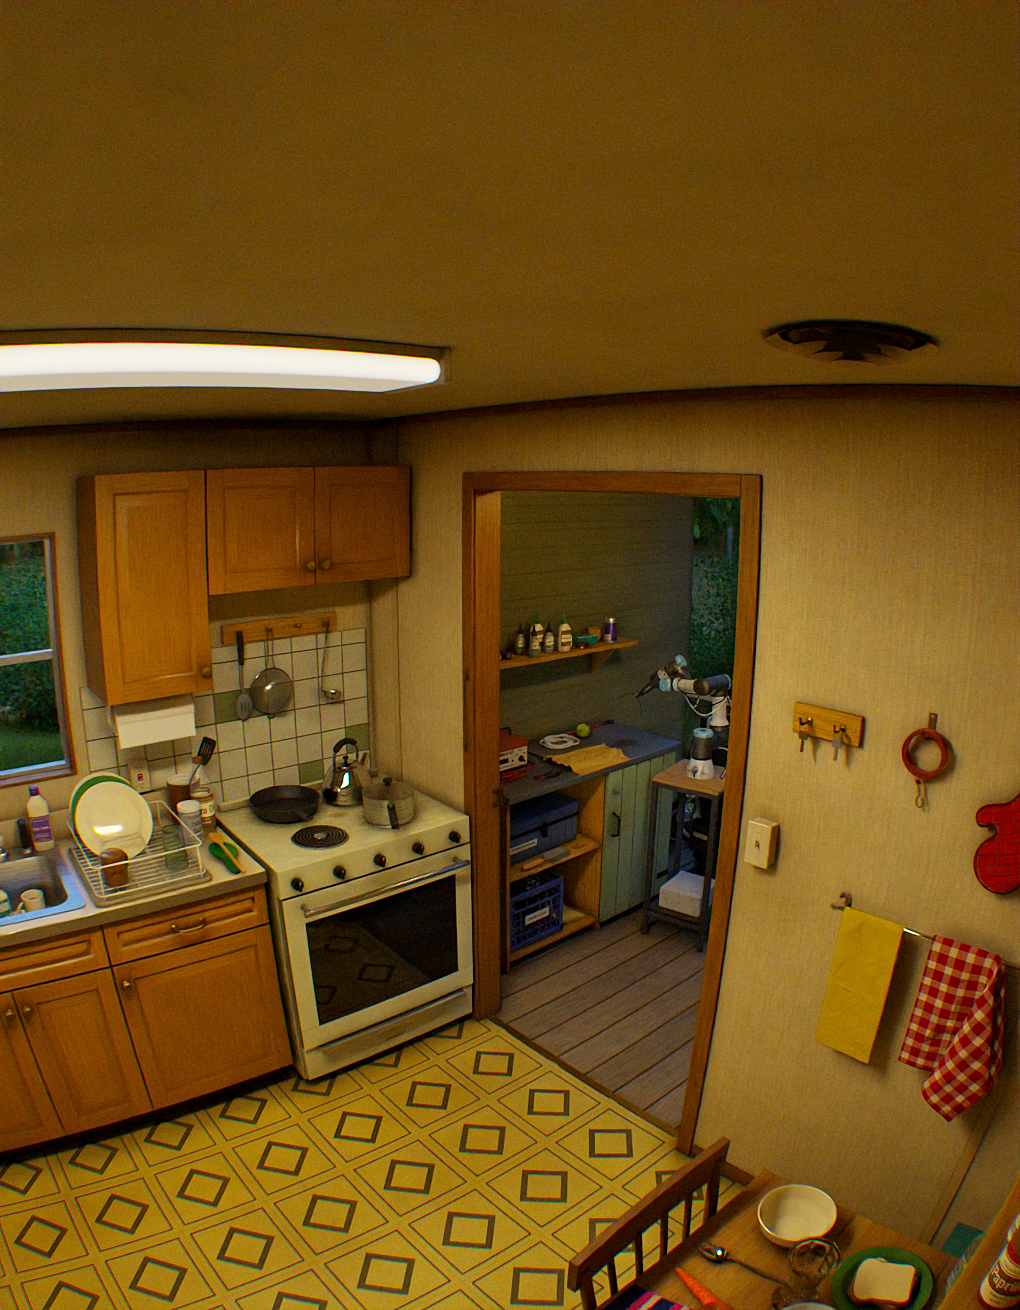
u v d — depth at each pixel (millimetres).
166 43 308
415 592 2984
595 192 605
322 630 3094
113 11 262
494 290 974
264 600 2925
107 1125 2147
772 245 716
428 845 2761
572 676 4076
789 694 1878
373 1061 2758
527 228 711
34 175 440
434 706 2982
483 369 1702
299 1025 2535
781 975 1964
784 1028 1966
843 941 1745
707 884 3482
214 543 2431
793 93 387
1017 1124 1434
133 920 2113
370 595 3225
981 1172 1497
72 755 2485
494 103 434
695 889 3664
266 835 2633
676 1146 2294
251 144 470
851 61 333
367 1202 2038
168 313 975
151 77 343
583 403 2227
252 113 419
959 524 1503
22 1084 1870
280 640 2991
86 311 890
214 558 2439
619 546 4160
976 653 1510
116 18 270
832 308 955
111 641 2245
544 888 3526
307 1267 1740
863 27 294
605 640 3994
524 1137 2379
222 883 2285
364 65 372
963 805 1559
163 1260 1655
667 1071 2717
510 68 385
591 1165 2240
